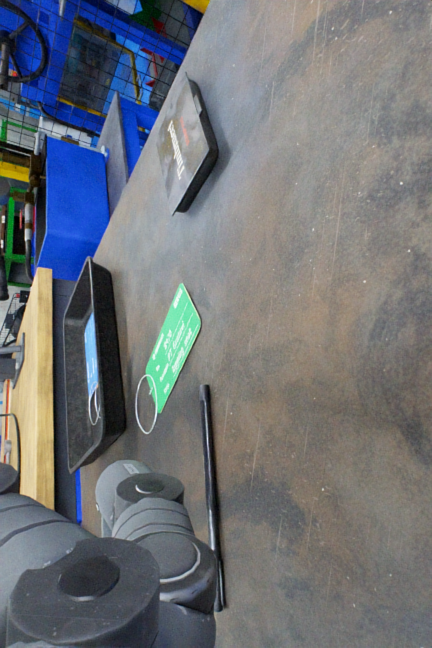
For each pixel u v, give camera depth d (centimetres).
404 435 17.9
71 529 8.6
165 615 10.6
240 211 30.6
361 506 19.6
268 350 26.6
